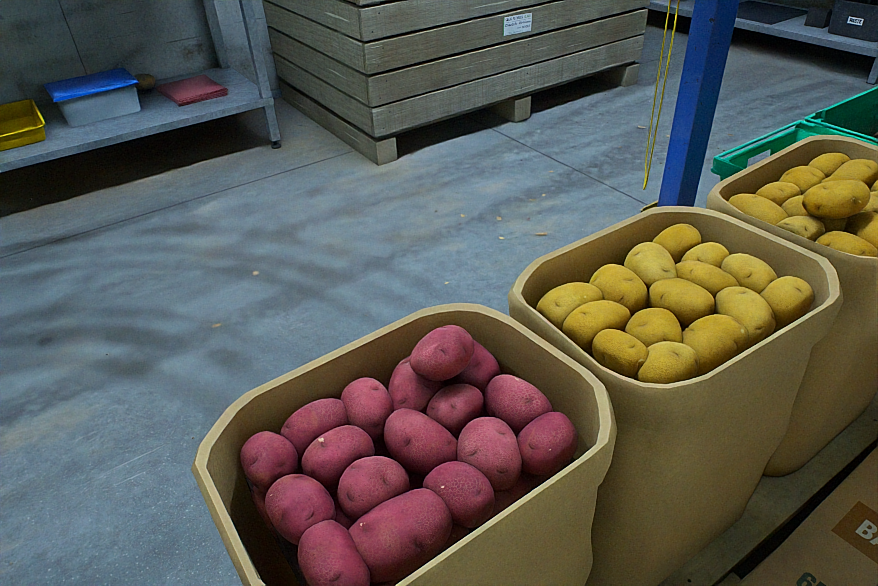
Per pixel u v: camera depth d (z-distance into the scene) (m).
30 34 2.487
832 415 0.994
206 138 2.789
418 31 2.312
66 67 2.607
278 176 2.450
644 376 0.679
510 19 2.499
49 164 2.634
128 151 2.709
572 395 0.676
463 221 2.110
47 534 1.217
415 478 0.631
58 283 1.916
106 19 2.606
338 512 0.602
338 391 0.711
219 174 2.487
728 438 0.757
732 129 2.623
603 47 2.867
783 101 2.849
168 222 2.192
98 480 1.316
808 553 0.912
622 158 2.446
